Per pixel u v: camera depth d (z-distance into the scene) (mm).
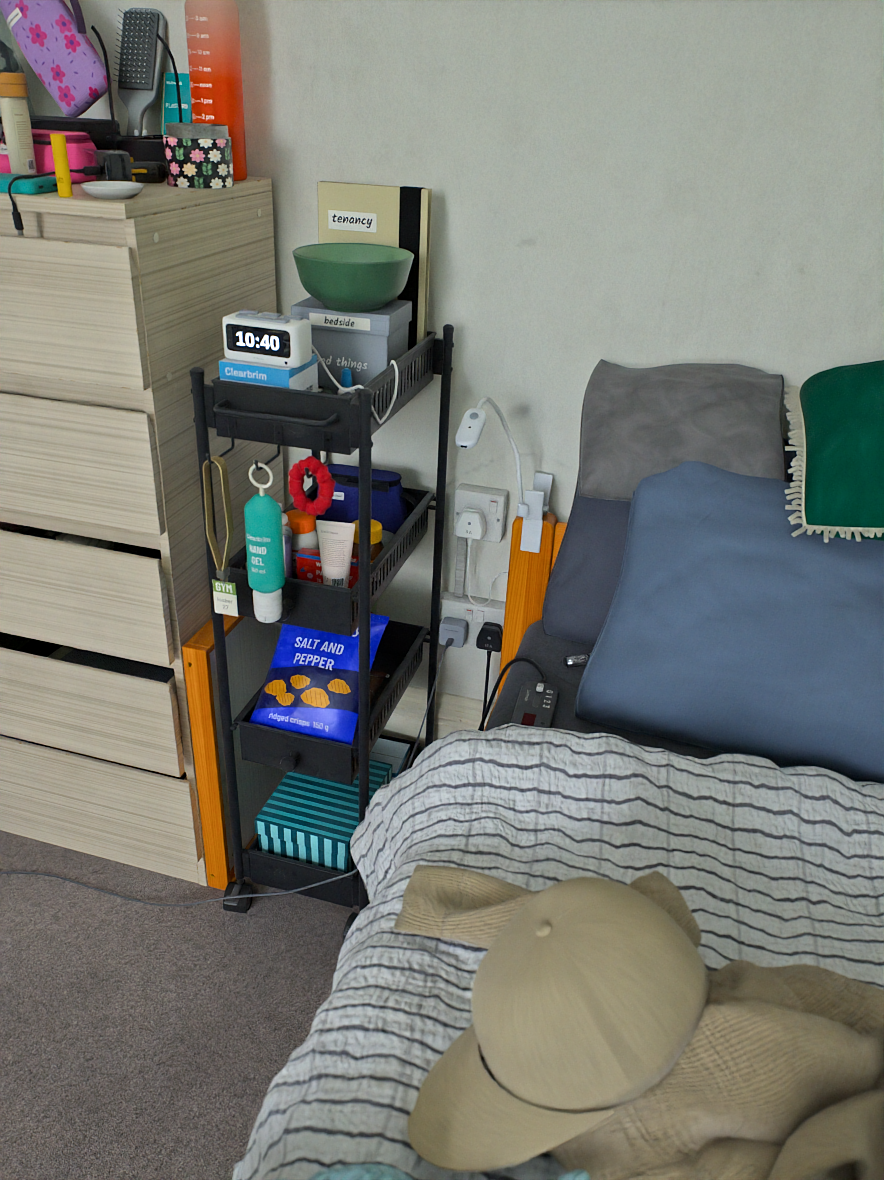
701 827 1021
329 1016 833
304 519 1392
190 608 1400
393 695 1616
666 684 1172
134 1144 1231
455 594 1673
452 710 1799
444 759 1091
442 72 1304
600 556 1381
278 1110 782
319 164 1409
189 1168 1207
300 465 1107
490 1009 697
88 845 1674
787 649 1124
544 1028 666
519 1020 675
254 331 1131
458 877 938
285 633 1462
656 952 691
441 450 1509
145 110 1394
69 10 1295
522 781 1063
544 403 1482
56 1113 1263
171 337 1222
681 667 1163
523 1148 666
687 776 1059
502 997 690
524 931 733
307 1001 1436
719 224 1294
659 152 1274
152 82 1375
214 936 1537
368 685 1307
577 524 1421
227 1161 1218
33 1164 1202
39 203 1105
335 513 1535
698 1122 655
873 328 1300
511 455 1538
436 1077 755
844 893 983
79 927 1540
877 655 1099
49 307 1166
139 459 1234
